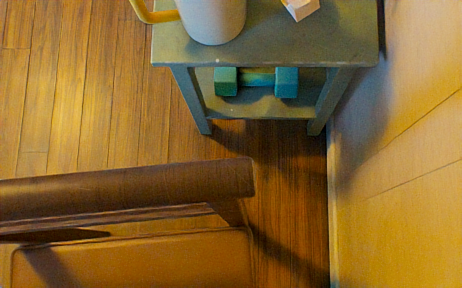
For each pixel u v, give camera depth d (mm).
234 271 809
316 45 765
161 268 815
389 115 749
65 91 1386
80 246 833
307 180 1297
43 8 1447
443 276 537
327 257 1252
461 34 495
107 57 1404
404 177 673
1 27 1439
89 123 1362
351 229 1032
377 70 826
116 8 1437
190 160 1325
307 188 1293
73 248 832
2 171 1343
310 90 1167
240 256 814
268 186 1299
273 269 1251
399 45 703
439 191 548
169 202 409
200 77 1188
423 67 603
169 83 1377
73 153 1345
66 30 1428
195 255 817
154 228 1289
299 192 1291
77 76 1395
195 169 406
